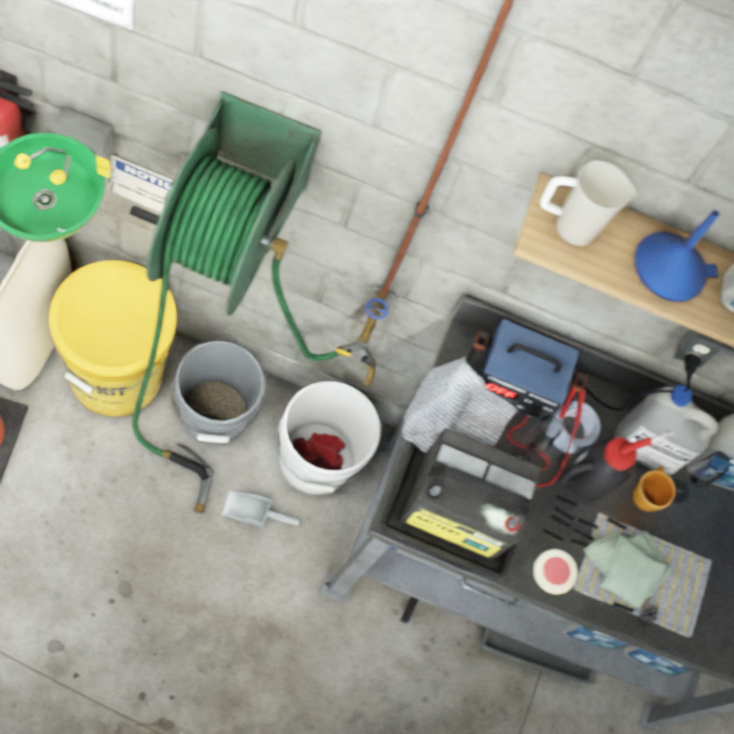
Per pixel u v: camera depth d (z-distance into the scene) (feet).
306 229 8.366
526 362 7.544
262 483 10.170
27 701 8.884
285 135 7.492
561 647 8.655
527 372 7.498
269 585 9.587
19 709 8.838
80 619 9.343
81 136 8.388
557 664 9.147
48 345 10.546
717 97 5.417
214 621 9.377
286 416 9.562
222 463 10.277
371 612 9.452
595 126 6.034
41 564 9.628
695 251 6.029
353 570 8.624
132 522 9.902
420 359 9.174
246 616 9.411
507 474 6.811
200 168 7.085
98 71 7.974
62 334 9.522
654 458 7.355
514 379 7.464
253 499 10.063
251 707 8.925
